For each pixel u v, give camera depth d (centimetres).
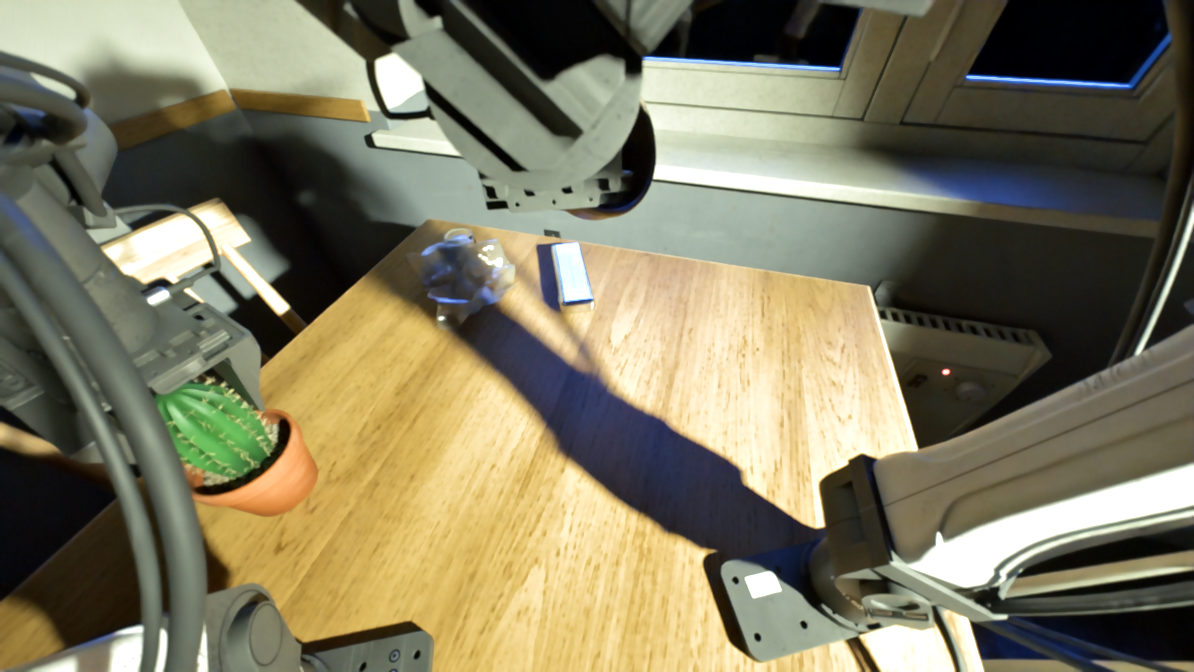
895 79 69.7
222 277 96.7
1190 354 15.1
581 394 49.9
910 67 68.1
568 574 36.2
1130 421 15.9
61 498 77.4
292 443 37.2
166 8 78.4
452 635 33.1
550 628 33.4
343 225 110.9
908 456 24.4
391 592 35.3
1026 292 73.2
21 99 11.8
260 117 93.6
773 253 81.6
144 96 77.8
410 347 55.7
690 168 72.0
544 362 53.6
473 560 37.0
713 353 54.5
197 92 85.5
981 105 69.2
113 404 9.9
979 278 73.8
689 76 78.1
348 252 118.2
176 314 27.5
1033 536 19.4
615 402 49.1
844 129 76.7
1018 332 74.2
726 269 67.6
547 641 32.8
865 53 68.8
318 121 90.0
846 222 73.5
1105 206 61.6
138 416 10.0
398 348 55.5
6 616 34.3
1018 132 70.8
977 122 70.9
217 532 38.9
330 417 47.9
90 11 69.3
